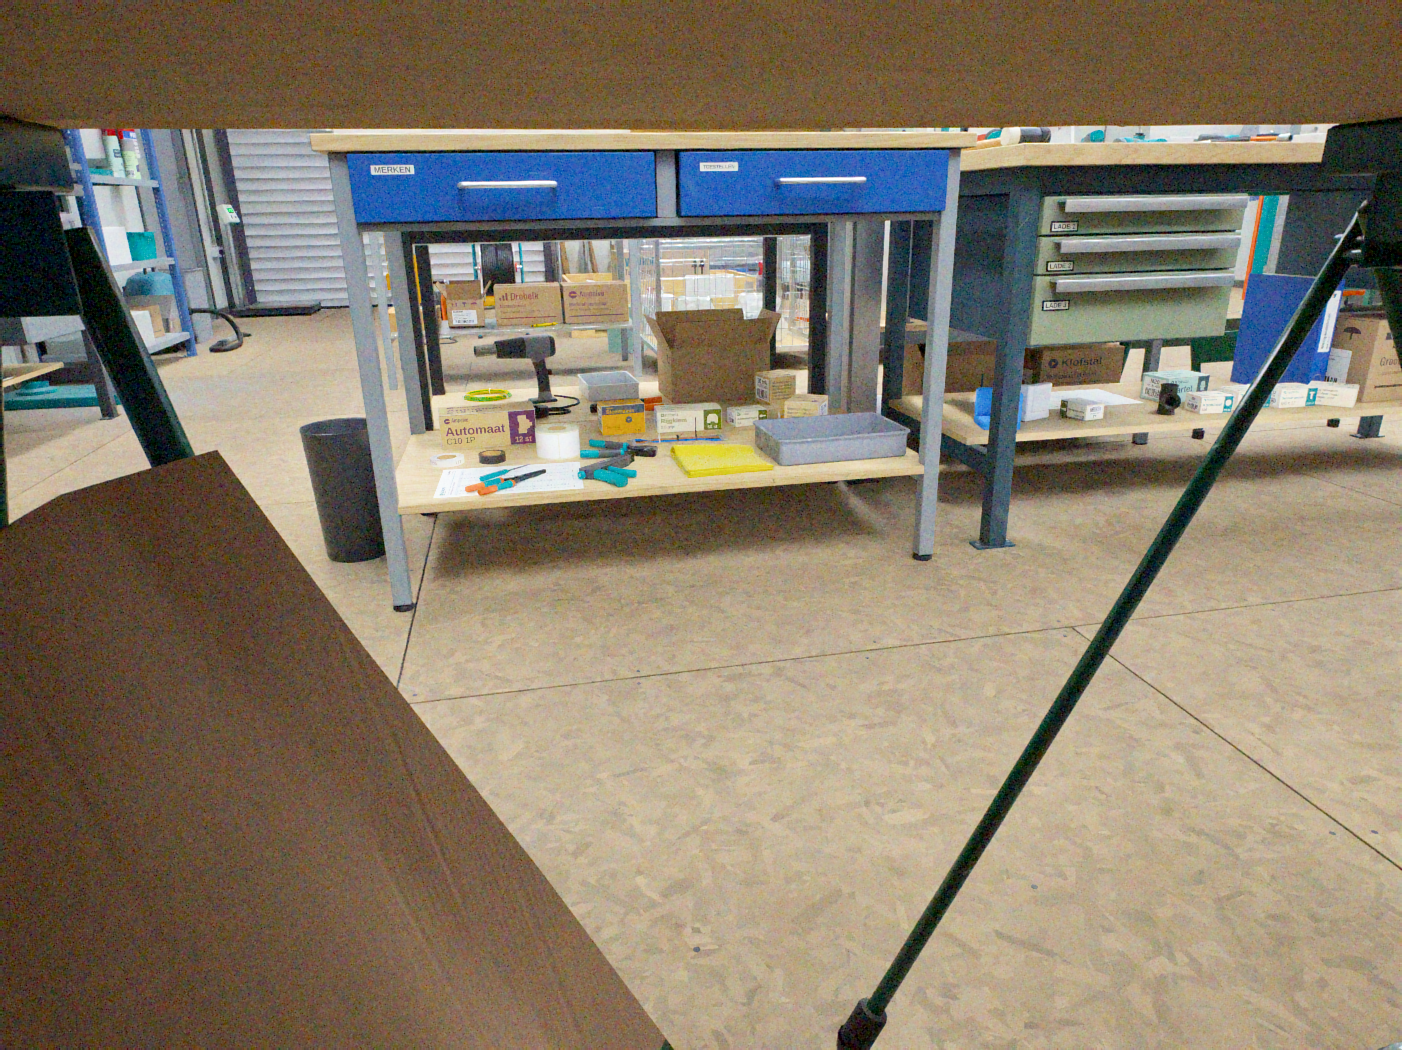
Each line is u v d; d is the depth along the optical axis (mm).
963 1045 856
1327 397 2406
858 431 2194
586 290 4311
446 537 2226
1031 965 944
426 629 1735
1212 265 1955
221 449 3116
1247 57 341
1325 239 2524
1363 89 449
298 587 484
